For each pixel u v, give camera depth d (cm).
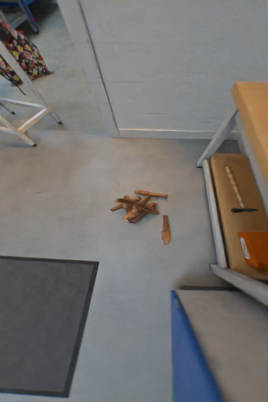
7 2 154.3
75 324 50.0
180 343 32.9
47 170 80.6
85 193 74.1
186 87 61.6
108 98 67.5
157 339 48.8
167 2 39.3
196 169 81.5
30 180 77.5
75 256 60.4
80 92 116.0
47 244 62.6
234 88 41.0
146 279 56.8
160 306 52.9
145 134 89.7
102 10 41.0
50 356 46.4
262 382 18.7
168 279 56.8
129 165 82.5
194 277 57.2
